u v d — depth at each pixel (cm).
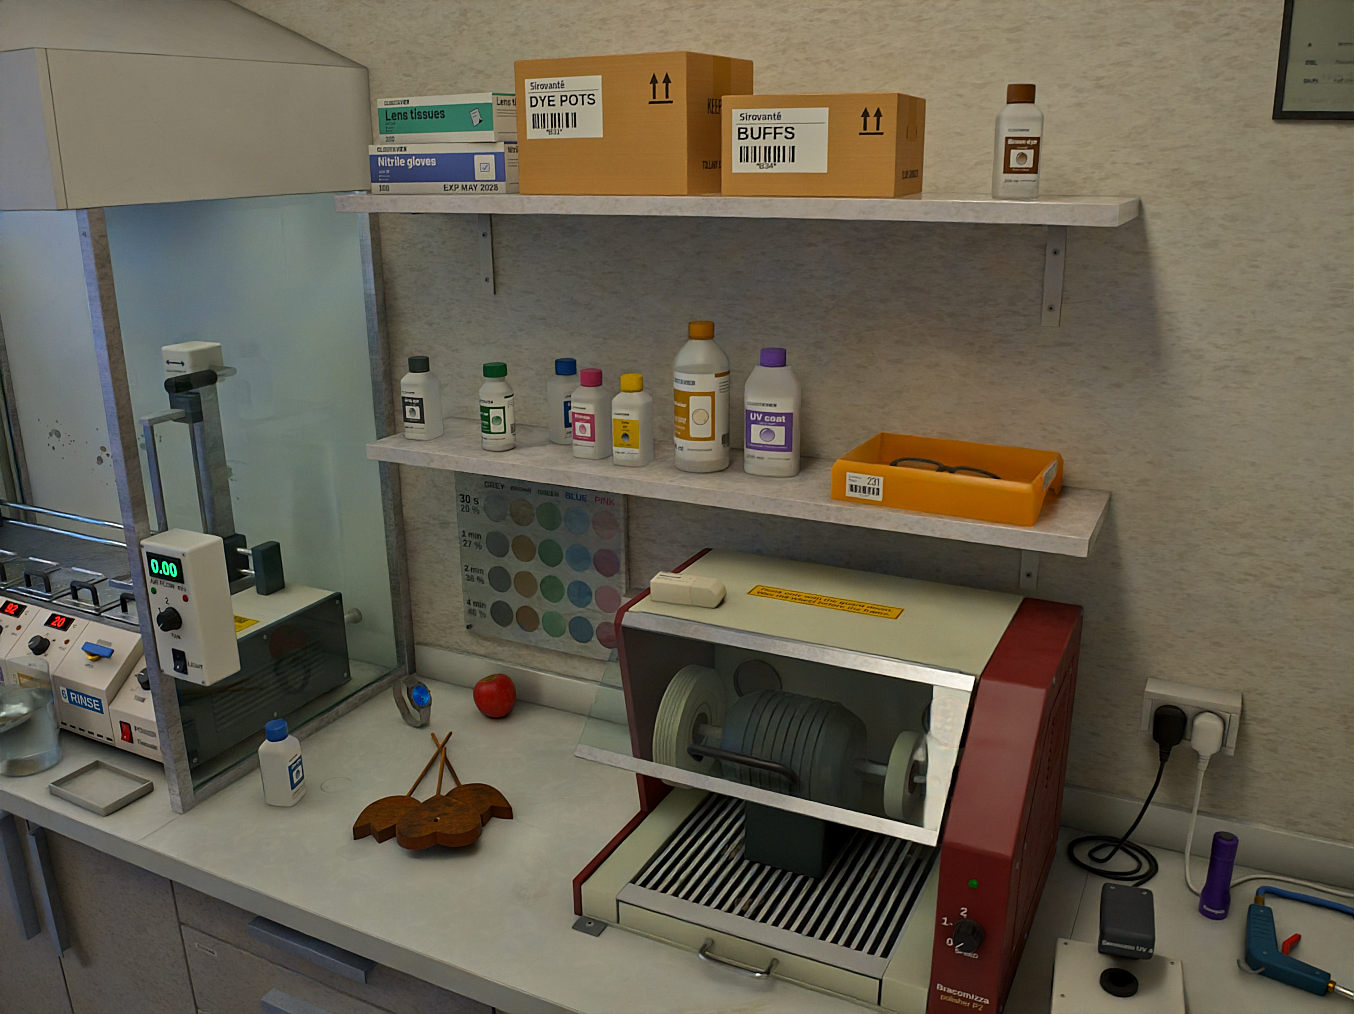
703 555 154.1
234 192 151.5
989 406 143.2
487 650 192.5
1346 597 130.3
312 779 166.2
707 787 121.1
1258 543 133.1
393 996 141.0
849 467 134.8
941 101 135.6
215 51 148.1
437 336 179.1
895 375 147.6
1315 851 138.1
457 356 178.4
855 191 124.8
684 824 147.8
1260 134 121.4
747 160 128.2
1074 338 136.3
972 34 131.9
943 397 145.6
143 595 147.3
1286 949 125.0
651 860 139.9
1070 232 133.2
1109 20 125.0
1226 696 137.6
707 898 131.7
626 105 132.5
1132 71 125.4
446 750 174.3
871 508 133.2
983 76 132.7
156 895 159.4
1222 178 124.3
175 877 148.2
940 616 133.0
